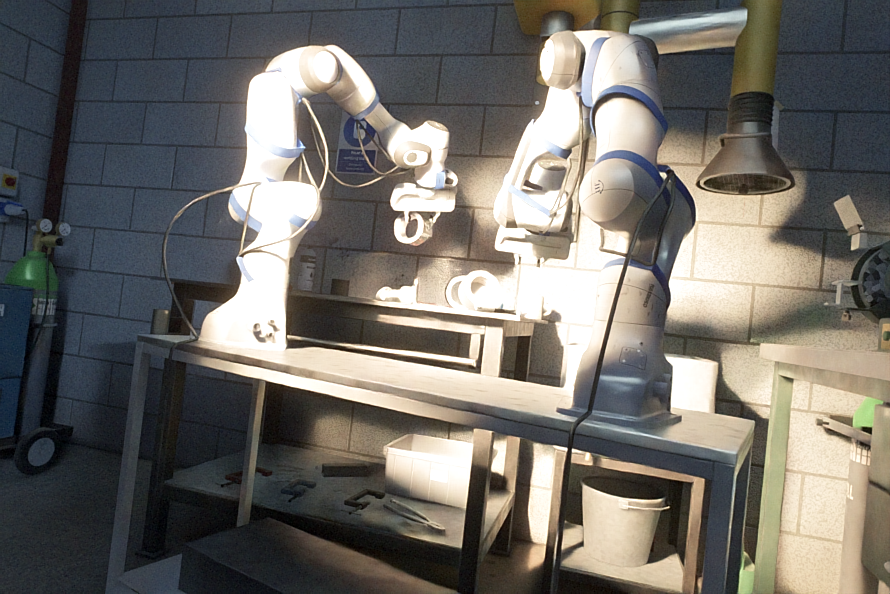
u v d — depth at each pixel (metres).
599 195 0.854
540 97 2.454
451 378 1.135
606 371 0.836
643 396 0.812
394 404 0.934
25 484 2.356
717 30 1.739
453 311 1.595
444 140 1.682
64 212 3.085
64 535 1.942
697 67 2.301
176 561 1.391
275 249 1.327
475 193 2.505
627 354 0.858
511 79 2.494
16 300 2.372
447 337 2.500
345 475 2.144
